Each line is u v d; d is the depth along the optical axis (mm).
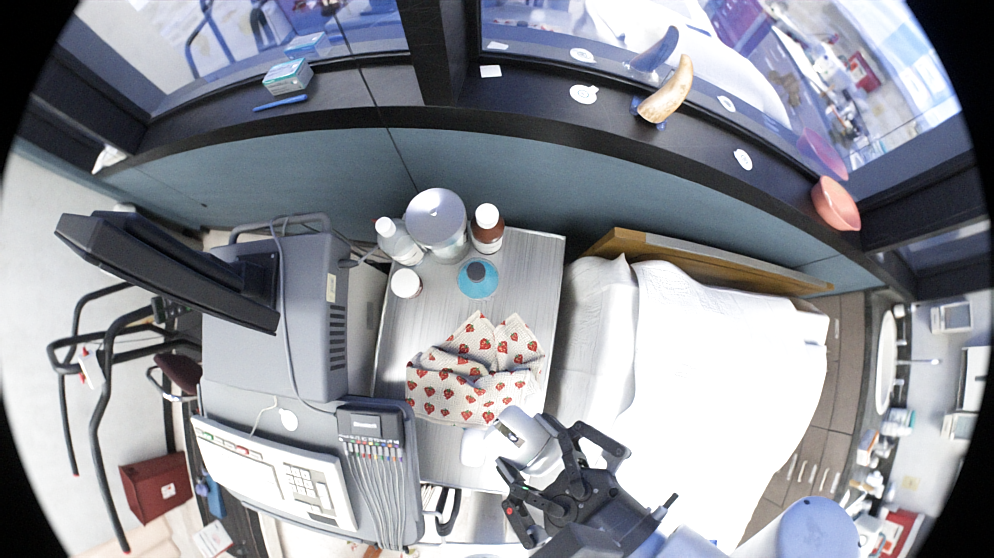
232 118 385
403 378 600
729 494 487
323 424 459
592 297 608
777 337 441
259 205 905
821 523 70
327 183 689
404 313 621
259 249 449
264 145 481
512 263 639
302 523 417
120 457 614
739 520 586
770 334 442
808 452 650
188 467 1011
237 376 411
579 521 182
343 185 698
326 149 514
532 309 624
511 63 385
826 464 523
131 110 307
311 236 453
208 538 787
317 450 450
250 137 437
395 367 603
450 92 343
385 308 621
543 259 641
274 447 404
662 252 541
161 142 391
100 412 284
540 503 208
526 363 583
